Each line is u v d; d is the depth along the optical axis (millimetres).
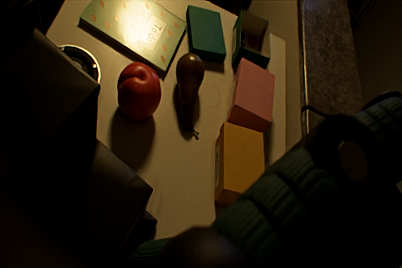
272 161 676
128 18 697
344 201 57
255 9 1444
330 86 761
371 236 500
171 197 560
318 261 53
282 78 807
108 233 384
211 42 737
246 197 56
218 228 51
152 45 687
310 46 805
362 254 505
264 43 797
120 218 396
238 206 54
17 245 448
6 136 332
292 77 840
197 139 634
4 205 464
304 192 55
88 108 354
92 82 352
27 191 412
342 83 783
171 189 567
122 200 407
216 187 588
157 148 593
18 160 357
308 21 852
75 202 386
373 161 62
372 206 59
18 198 461
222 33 765
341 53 840
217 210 581
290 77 853
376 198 59
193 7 770
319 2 917
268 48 762
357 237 507
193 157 612
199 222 558
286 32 973
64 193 387
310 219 53
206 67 730
